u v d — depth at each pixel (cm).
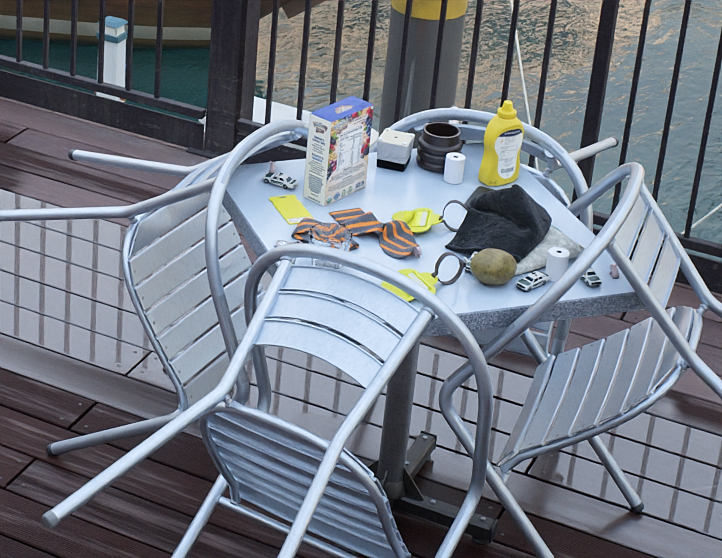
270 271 354.1
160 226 395.7
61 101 582.6
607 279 350.3
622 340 376.3
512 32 495.7
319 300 332.1
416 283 326.4
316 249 335.8
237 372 327.8
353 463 315.5
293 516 354.6
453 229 366.5
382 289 330.2
